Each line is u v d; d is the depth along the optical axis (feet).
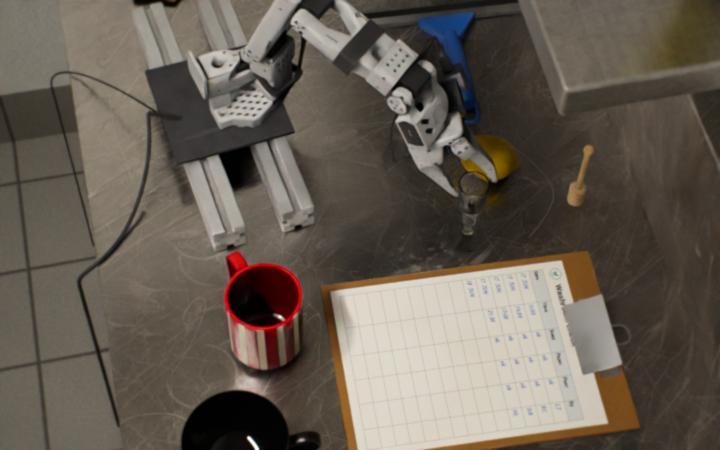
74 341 8.832
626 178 5.919
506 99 6.127
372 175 5.907
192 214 5.791
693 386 5.422
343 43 5.197
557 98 3.784
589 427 5.311
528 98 6.131
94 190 5.845
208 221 5.615
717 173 5.012
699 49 3.790
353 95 6.125
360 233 5.756
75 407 8.599
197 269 5.655
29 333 8.857
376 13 6.343
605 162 5.960
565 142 6.011
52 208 9.344
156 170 5.903
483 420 5.316
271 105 5.841
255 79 5.804
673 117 5.330
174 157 5.939
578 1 3.873
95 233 5.736
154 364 5.432
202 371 5.419
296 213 5.668
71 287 9.033
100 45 6.245
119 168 5.905
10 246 9.186
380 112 6.080
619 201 5.858
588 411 5.343
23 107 9.353
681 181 5.362
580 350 5.465
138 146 5.965
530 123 6.061
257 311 5.516
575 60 3.766
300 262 5.680
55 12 8.696
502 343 5.487
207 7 6.192
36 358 8.768
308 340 5.495
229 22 6.150
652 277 5.670
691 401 5.389
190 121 5.844
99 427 8.533
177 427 5.297
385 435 5.277
